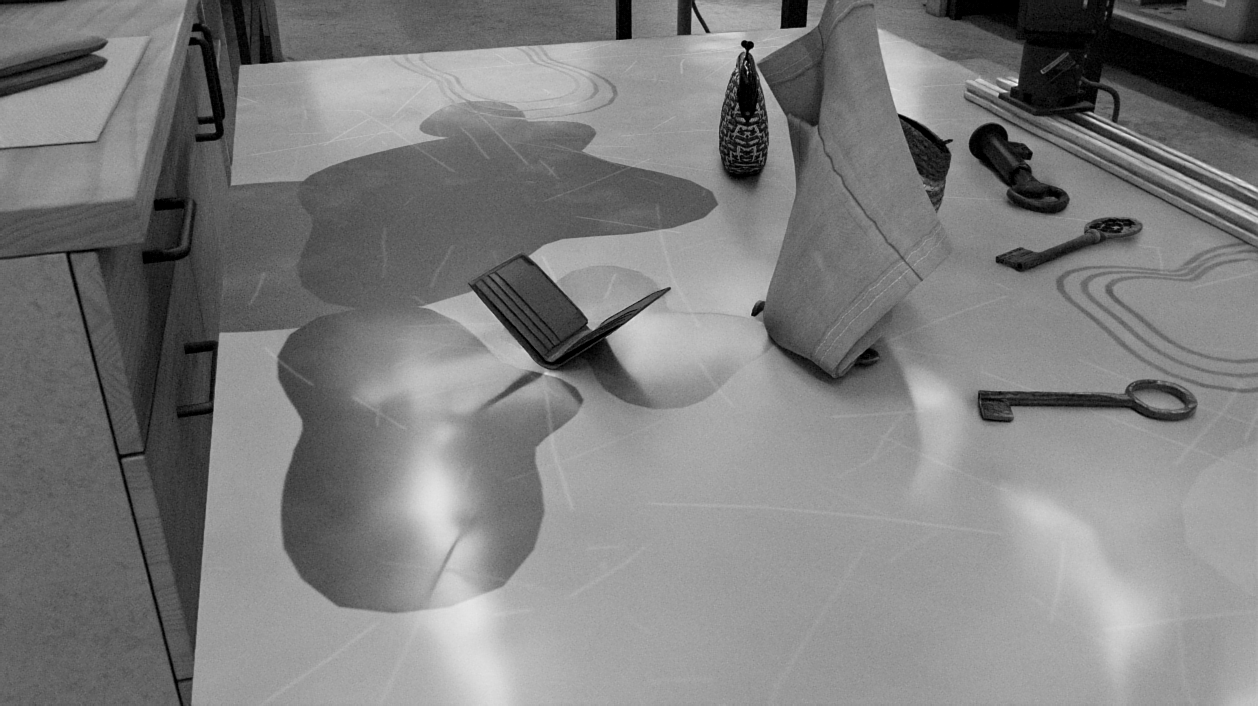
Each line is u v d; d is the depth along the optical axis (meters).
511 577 0.556
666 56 1.467
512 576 0.556
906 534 0.585
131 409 0.837
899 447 0.657
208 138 1.550
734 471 0.636
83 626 0.904
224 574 0.558
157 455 0.907
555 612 0.533
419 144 1.150
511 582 0.552
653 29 4.803
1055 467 0.639
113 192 0.775
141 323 0.917
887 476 0.631
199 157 1.562
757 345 0.768
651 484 0.625
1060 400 0.693
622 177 1.062
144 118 0.927
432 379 0.728
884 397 0.707
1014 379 0.727
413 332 0.785
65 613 0.895
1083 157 1.104
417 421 0.683
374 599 0.542
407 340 0.775
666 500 0.612
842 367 0.706
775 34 1.575
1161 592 0.545
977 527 0.590
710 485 0.624
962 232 0.943
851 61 0.698
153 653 0.934
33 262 0.769
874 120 0.700
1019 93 1.189
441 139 1.164
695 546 0.577
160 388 0.967
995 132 1.087
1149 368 0.739
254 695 0.487
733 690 0.490
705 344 0.769
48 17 1.264
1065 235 0.937
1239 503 0.609
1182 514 0.600
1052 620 0.528
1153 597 0.542
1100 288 0.847
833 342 0.701
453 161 1.103
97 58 1.047
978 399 0.701
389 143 1.153
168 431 0.977
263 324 0.796
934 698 0.485
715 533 0.586
